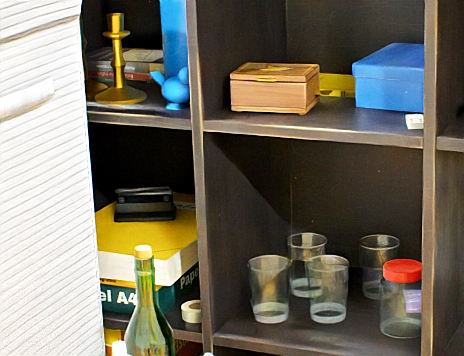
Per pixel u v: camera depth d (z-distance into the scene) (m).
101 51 2.120
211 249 1.854
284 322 1.924
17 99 1.628
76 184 1.805
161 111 1.837
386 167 2.063
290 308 1.977
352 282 2.076
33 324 1.731
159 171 2.252
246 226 1.976
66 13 1.724
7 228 1.645
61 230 1.778
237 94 1.798
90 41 2.152
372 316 1.935
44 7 1.661
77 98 1.786
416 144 1.652
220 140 1.847
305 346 1.836
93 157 2.200
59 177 1.757
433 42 1.596
